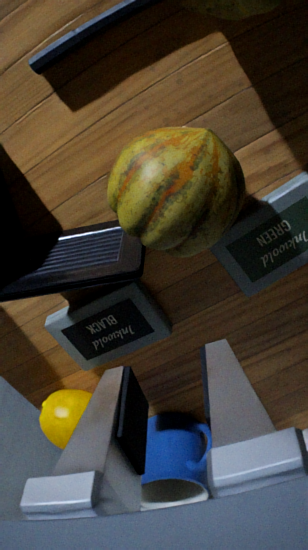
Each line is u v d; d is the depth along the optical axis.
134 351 0.468
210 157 0.289
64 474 0.105
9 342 0.470
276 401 0.504
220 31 0.300
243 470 0.087
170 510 0.081
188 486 0.500
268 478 0.086
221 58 0.312
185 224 0.289
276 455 0.087
